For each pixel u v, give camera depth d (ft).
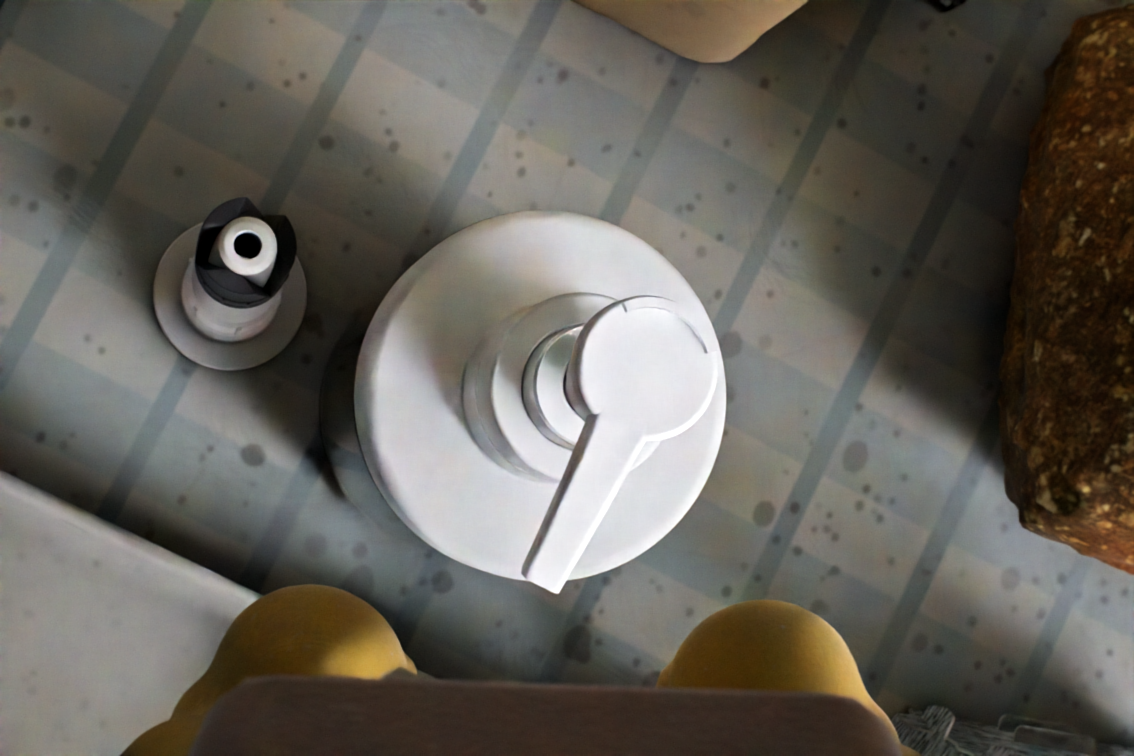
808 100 1.649
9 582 1.501
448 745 0.279
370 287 1.575
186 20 1.559
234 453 1.549
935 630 1.646
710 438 1.211
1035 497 1.546
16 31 1.535
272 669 0.601
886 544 1.642
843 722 0.293
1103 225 1.506
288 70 1.571
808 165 1.646
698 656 0.615
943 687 1.645
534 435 1.087
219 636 1.527
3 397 1.519
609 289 1.204
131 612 1.516
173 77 1.555
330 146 1.574
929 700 1.642
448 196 1.590
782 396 1.632
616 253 1.206
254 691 0.298
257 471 1.551
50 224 1.532
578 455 0.948
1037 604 1.663
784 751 0.281
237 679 0.607
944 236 1.664
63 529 1.501
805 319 1.639
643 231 1.617
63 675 1.504
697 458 1.209
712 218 1.629
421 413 1.179
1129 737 1.672
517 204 1.599
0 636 1.498
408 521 1.198
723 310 1.626
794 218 1.641
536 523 1.189
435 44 1.594
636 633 1.600
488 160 1.597
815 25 1.653
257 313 1.413
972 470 1.659
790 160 1.643
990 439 1.663
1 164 1.528
